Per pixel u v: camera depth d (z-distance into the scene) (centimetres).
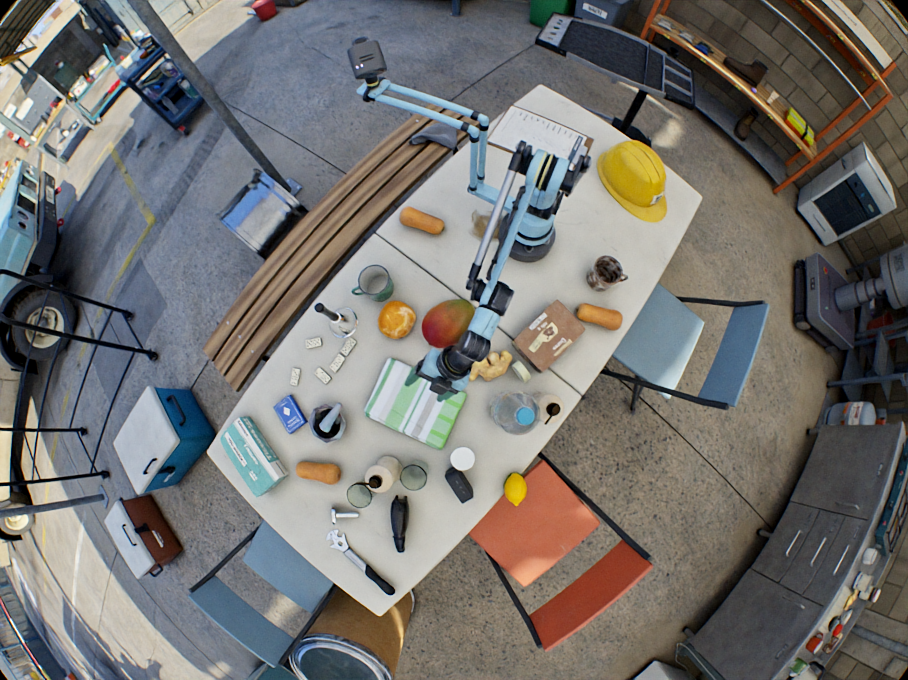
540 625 79.3
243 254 179.1
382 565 83.2
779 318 162.4
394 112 190.6
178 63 70.0
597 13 159.3
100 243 191.4
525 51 198.7
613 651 136.4
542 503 110.5
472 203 97.7
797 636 57.2
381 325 88.6
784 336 160.5
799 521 111.4
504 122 101.7
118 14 131.5
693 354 161.9
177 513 156.8
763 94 129.9
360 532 84.9
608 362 163.2
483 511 84.9
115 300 180.8
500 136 100.7
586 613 73.2
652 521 149.6
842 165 106.7
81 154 224.0
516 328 91.8
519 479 82.2
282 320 125.0
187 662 135.1
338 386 91.0
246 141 130.0
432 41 203.2
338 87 197.6
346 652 85.9
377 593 81.8
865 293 103.6
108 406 168.7
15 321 60.9
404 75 196.6
